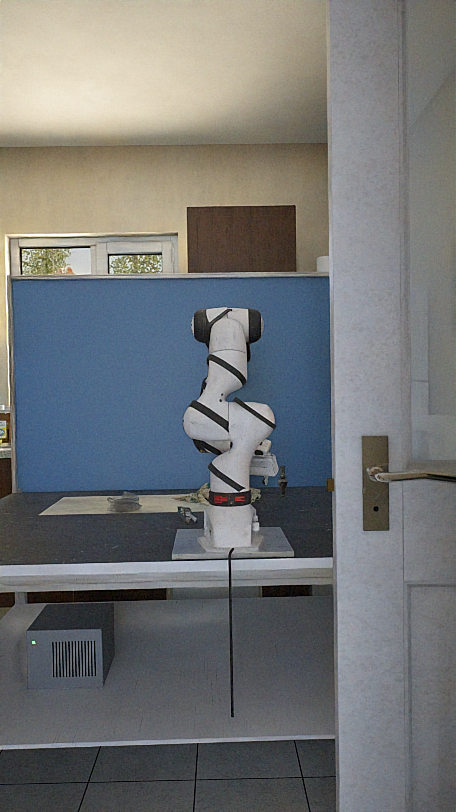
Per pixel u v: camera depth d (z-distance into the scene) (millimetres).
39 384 2918
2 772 1988
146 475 2943
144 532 2012
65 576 1656
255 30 2576
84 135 3576
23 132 3522
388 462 1007
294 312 2944
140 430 2937
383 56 994
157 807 1805
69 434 2928
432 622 1022
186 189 3737
